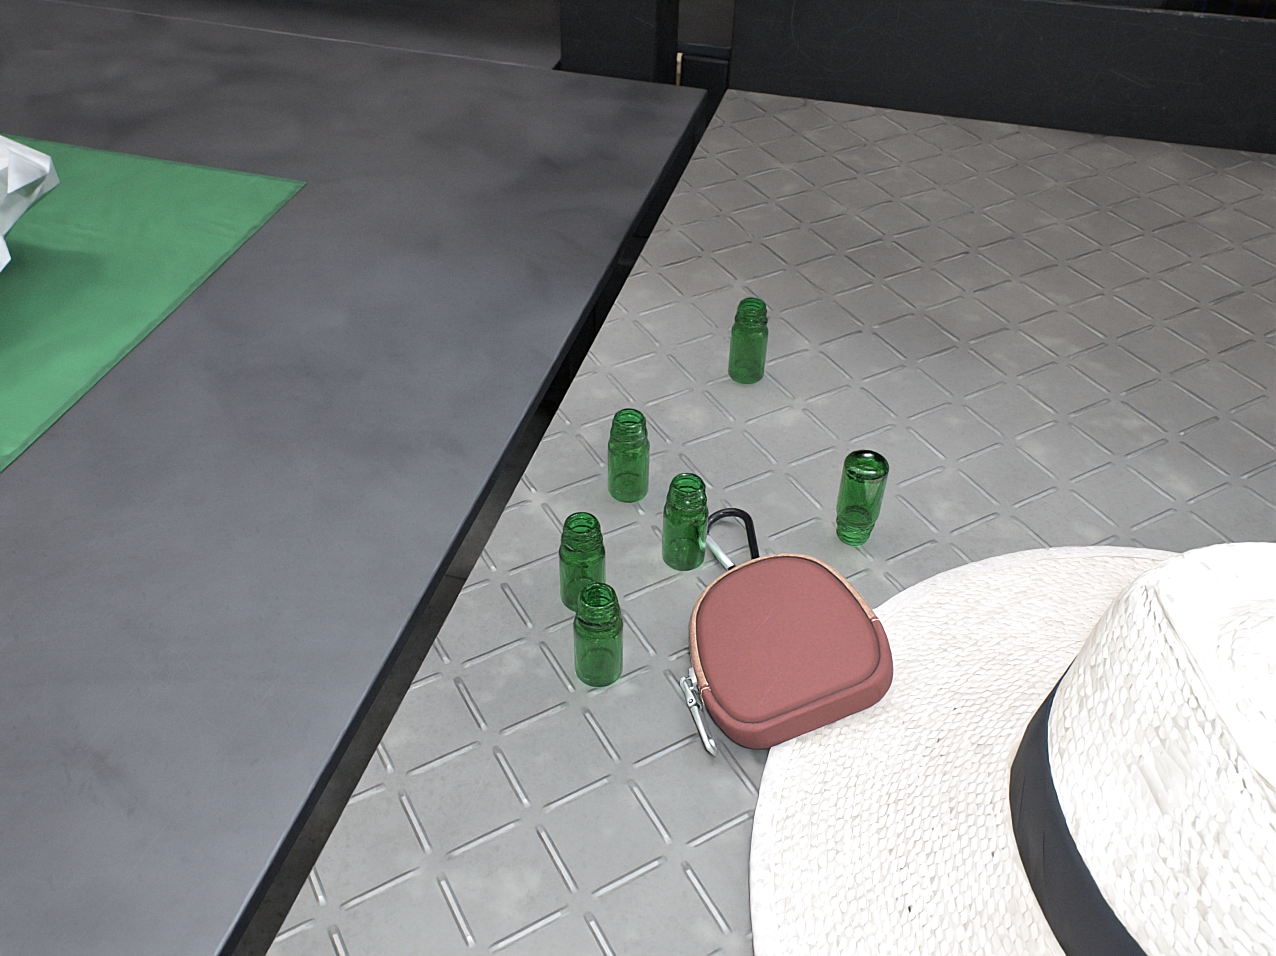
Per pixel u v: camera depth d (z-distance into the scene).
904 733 0.466
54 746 0.478
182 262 0.764
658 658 0.518
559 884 0.435
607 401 0.660
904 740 0.464
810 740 0.474
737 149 0.910
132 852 0.442
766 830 0.443
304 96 0.968
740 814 0.459
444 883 0.434
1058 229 0.821
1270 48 0.869
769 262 0.780
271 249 0.780
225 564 0.557
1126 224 0.828
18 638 0.520
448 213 0.823
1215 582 0.401
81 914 0.423
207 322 0.713
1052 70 0.919
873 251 0.794
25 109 0.935
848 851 0.431
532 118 0.945
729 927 0.423
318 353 0.691
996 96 0.944
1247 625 0.372
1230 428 0.652
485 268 0.768
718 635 0.500
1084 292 0.758
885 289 0.757
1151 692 0.367
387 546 0.568
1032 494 0.607
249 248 0.781
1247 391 0.679
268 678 0.506
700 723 0.477
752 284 0.759
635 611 0.539
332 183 0.853
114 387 0.661
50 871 0.436
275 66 1.014
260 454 0.619
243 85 0.982
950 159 0.902
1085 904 0.367
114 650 0.516
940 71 0.943
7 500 0.588
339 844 0.446
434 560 0.562
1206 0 2.007
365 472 0.610
